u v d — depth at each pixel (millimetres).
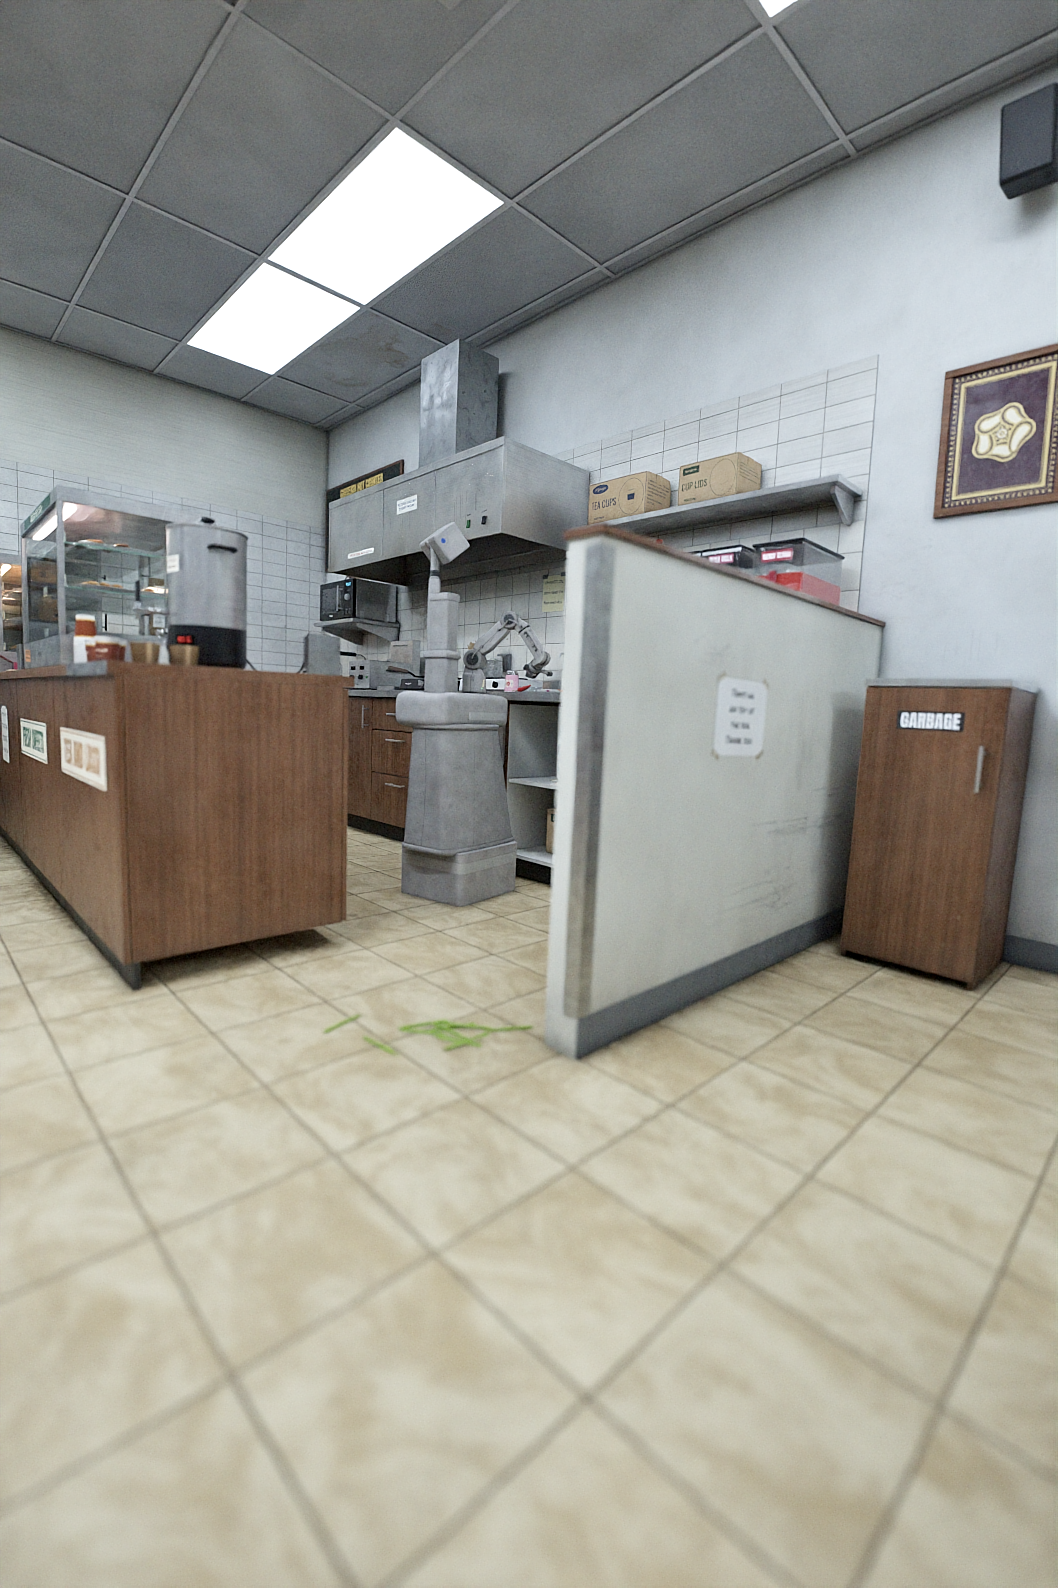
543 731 3516
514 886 3136
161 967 2055
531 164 2741
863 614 2488
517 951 2343
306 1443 734
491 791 2996
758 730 2053
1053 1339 893
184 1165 1183
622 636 1563
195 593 2035
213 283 3628
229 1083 1450
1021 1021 1920
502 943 2417
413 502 3775
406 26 2155
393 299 3743
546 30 2156
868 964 2349
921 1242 1071
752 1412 790
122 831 1815
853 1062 1657
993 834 2079
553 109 2466
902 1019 1912
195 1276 950
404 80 2361
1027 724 2253
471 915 2729
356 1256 1005
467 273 3486
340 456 5499
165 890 1909
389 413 4975
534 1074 1549
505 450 3242
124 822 1816
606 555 1491
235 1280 948
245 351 4346
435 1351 856
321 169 2802
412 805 2882
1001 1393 816
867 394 2639
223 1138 1264
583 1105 1433
